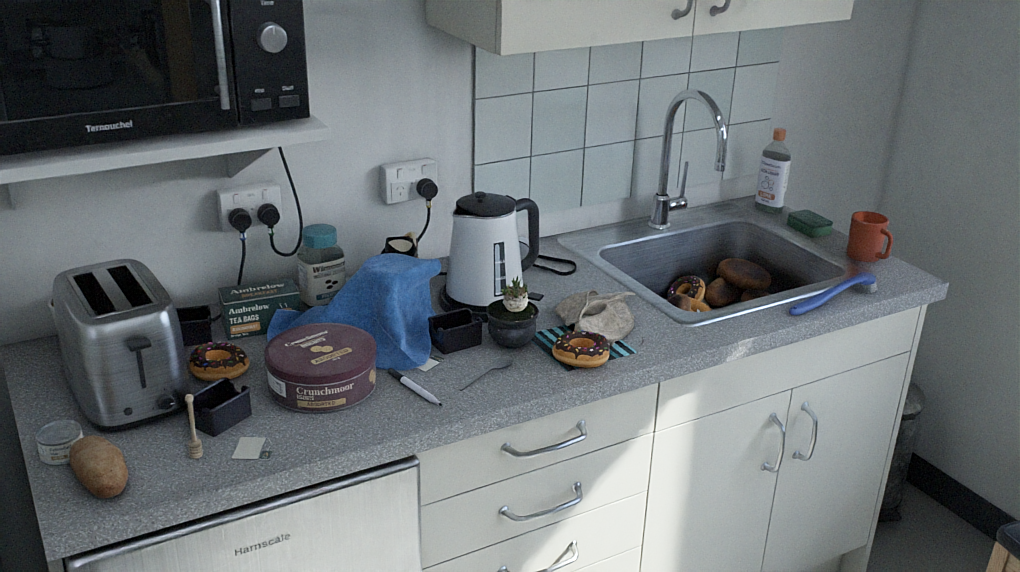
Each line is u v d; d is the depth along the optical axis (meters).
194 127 1.502
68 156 1.438
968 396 2.823
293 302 1.931
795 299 2.130
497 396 1.758
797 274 2.406
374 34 1.992
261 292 1.921
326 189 2.074
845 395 2.271
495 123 2.200
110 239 1.896
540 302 2.087
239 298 1.896
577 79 2.260
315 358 1.710
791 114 2.644
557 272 2.208
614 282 2.182
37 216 1.815
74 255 1.875
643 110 2.387
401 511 1.701
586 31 1.861
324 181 2.064
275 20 1.498
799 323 2.033
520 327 1.878
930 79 2.729
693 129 2.487
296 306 1.937
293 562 1.630
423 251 2.250
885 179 2.928
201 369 1.761
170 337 1.619
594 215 2.451
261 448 1.602
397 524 1.708
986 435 2.797
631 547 2.108
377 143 2.089
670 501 2.112
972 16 2.583
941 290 2.223
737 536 2.281
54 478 1.519
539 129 2.263
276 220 1.973
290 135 1.565
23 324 1.879
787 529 2.370
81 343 1.568
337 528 1.647
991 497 2.823
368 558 1.706
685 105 2.449
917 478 3.032
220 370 1.761
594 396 1.819
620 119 2.364
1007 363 2.693
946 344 2.854
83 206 1.848
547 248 2.336
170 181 1.908
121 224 1.895
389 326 1.863
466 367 1.844
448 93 2.124
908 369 2.354
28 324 1.884
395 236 2.199
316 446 1.610
